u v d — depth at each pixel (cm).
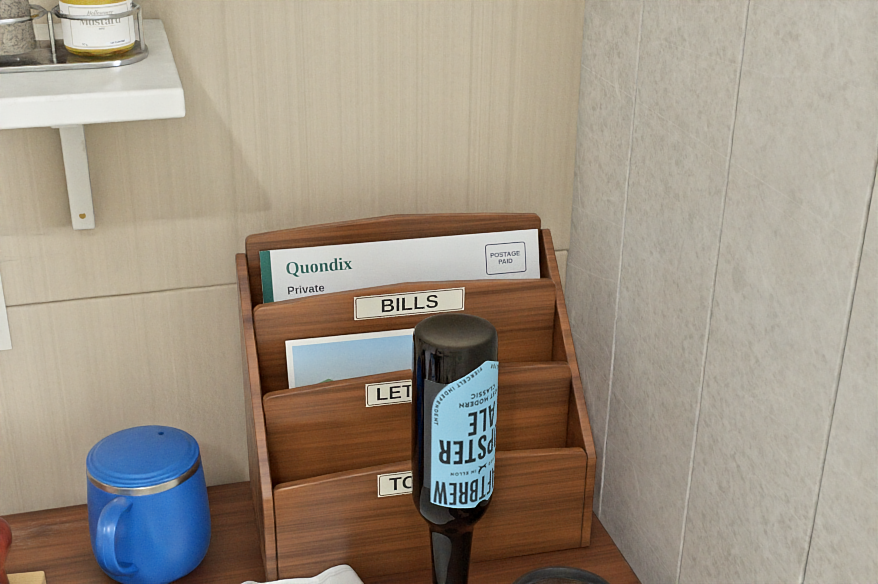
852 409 63.7
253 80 88.8
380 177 94.7
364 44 89.9
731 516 78.3
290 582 86.8
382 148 93.8
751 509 75.6
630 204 88.8
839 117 62.1
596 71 92.5
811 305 66.5
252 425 87.4
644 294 88.1
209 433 100.1
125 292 93.0
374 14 89.2
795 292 68.0
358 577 86.3
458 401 74.5
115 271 92.0
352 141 92.8
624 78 87.6
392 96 92.2
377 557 88.0
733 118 72.9
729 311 75.7
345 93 91.1
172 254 92.7
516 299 91.9
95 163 88.2
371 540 87.3
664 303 84.9
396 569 88.9
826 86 62.9
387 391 87.4
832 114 62.7
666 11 79.9
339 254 91.1
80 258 90.8
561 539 91.5
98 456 84.8
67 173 84.7
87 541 92.3
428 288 89.7
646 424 90.1
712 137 75.6
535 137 96.9
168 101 68.2
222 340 96.9
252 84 88.9
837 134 62.4
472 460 76.7
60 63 71.3
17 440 95.7
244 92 89.0
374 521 86.6
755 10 69.0
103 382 95.6
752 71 70.0
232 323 96.5
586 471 89.4
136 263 92.2
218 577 88.5
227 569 89.4
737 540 77.9
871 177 60.1
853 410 63.6
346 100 91.4
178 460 84.6
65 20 71.9
